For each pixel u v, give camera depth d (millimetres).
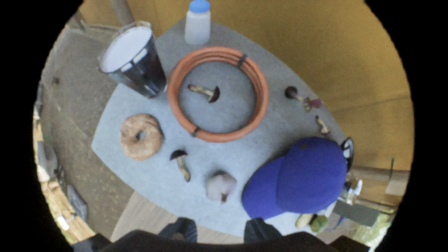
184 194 218
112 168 186
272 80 269
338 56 298
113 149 190
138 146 182
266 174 230
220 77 244
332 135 314
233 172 239
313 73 500
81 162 669
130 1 338
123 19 381
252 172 247
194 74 234
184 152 202
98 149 179
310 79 552
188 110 229
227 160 238
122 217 258
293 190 176
